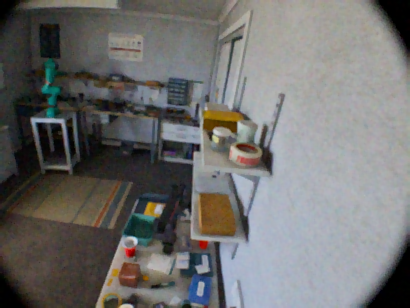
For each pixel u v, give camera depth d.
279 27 0.726
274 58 0.755
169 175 3.337
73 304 1.423
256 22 1.046
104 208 2.466
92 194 2.662
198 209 0.921
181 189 1.109
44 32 3.161
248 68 1.126
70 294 1.491
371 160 0.293
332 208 0.369
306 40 0.527
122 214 2.427
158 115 3.360
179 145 4.020
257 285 0.646
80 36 3.214
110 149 3.887
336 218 0.354
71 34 3.196
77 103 3.136
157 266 1.129
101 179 2.989
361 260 0.278
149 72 3.474
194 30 3.193
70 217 2.242
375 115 0.293
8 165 2.519
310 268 0.401
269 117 0.748
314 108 0.470
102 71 3.465
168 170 3.473
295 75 0.579
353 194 0.322
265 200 0.693
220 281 1.147
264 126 0.788
